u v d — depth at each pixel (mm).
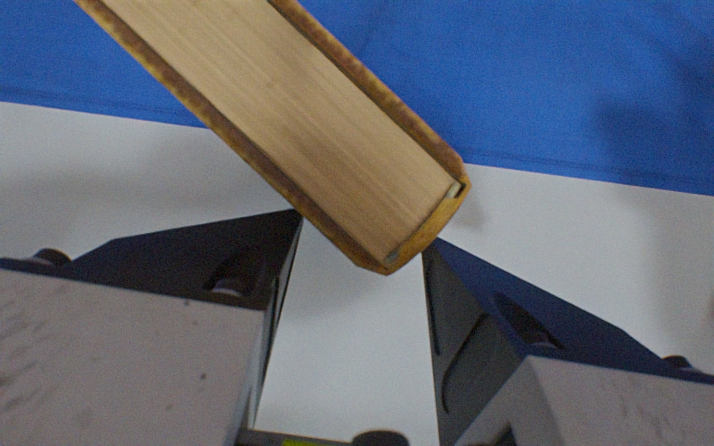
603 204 251
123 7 72
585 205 251
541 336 63
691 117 252
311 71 72
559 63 251
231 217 247
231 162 248
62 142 246
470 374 72
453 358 79
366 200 73
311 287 247
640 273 250
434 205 73
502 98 250
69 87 246
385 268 78
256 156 70
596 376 53
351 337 247
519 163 249
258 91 72
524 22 251
